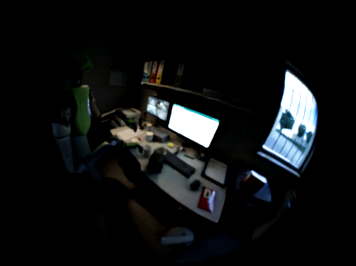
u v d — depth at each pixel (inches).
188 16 25.57
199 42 29.29
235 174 24.88
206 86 33.71
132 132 42.00
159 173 24.89
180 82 28.78
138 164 20.01
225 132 33.22
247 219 22.89
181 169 27.34
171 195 19.02
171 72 36.76
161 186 20.94
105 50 31.22
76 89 9.49
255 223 15.46
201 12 20.87
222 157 35.75
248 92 24.76
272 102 19.60
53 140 19.55
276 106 18.77
